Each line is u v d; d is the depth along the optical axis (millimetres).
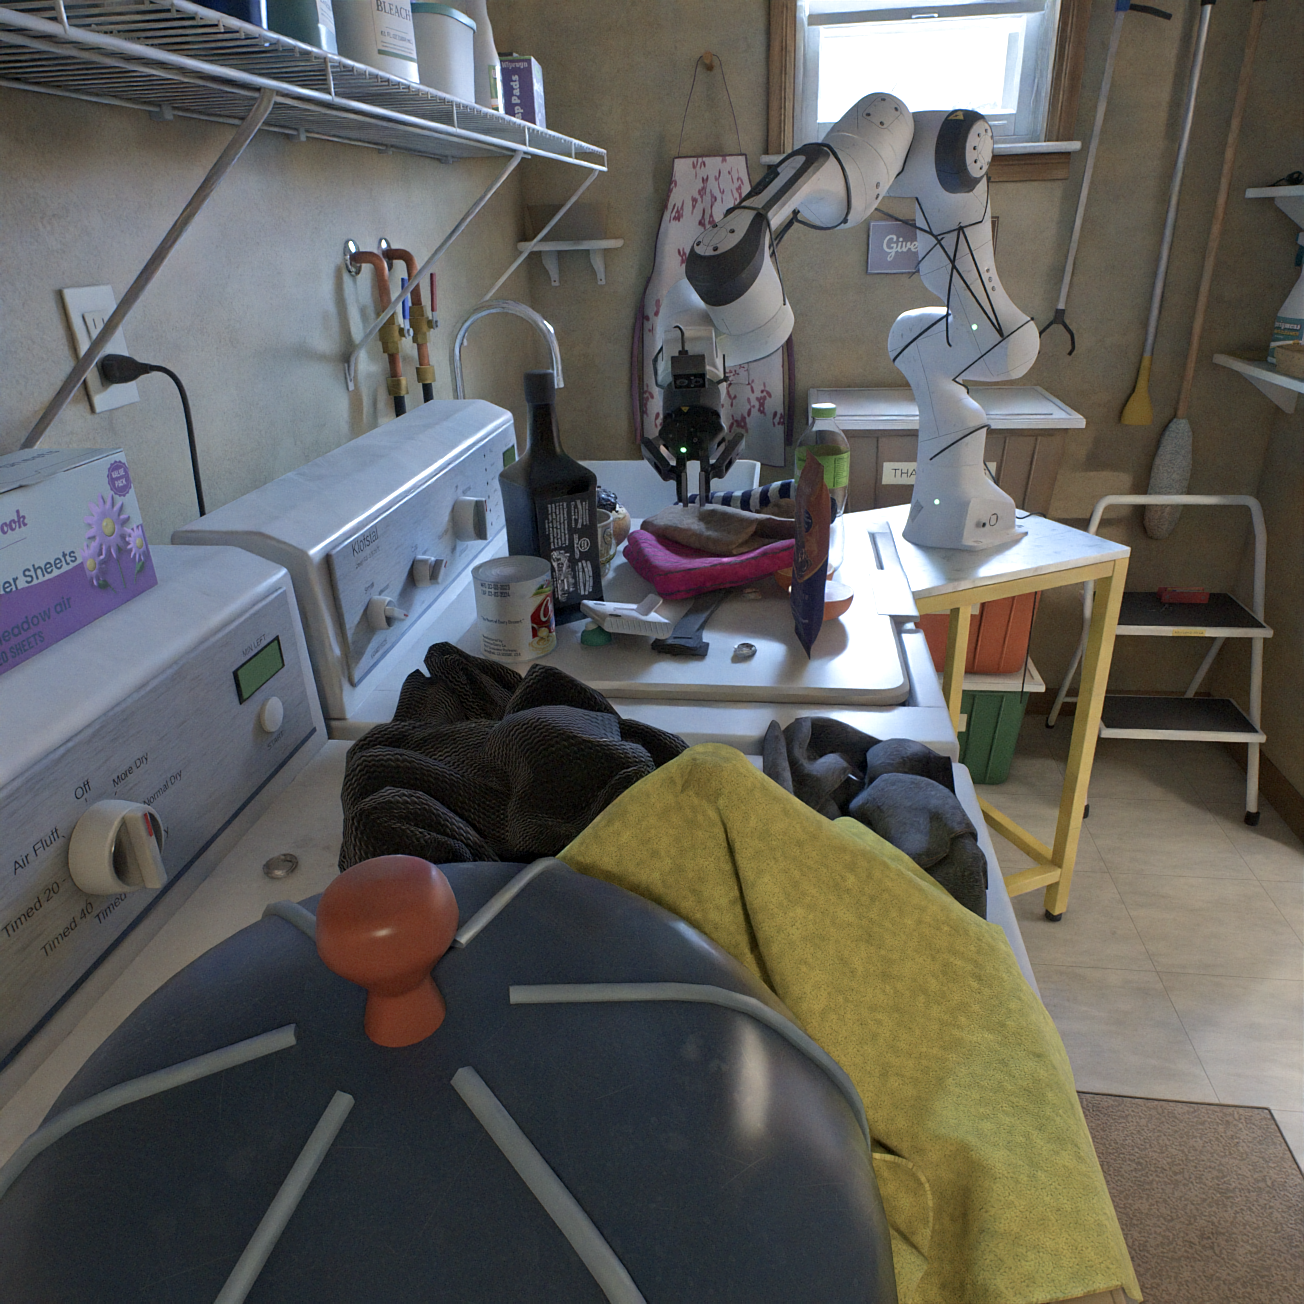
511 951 305
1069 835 1867
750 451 2530
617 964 307
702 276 1149
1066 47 2103
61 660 600
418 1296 215
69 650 611
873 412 2126
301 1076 261
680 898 526
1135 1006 1747
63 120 879
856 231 2317
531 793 629
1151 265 2266
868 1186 295
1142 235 2243
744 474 2067
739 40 2186
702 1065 276
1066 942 1905
